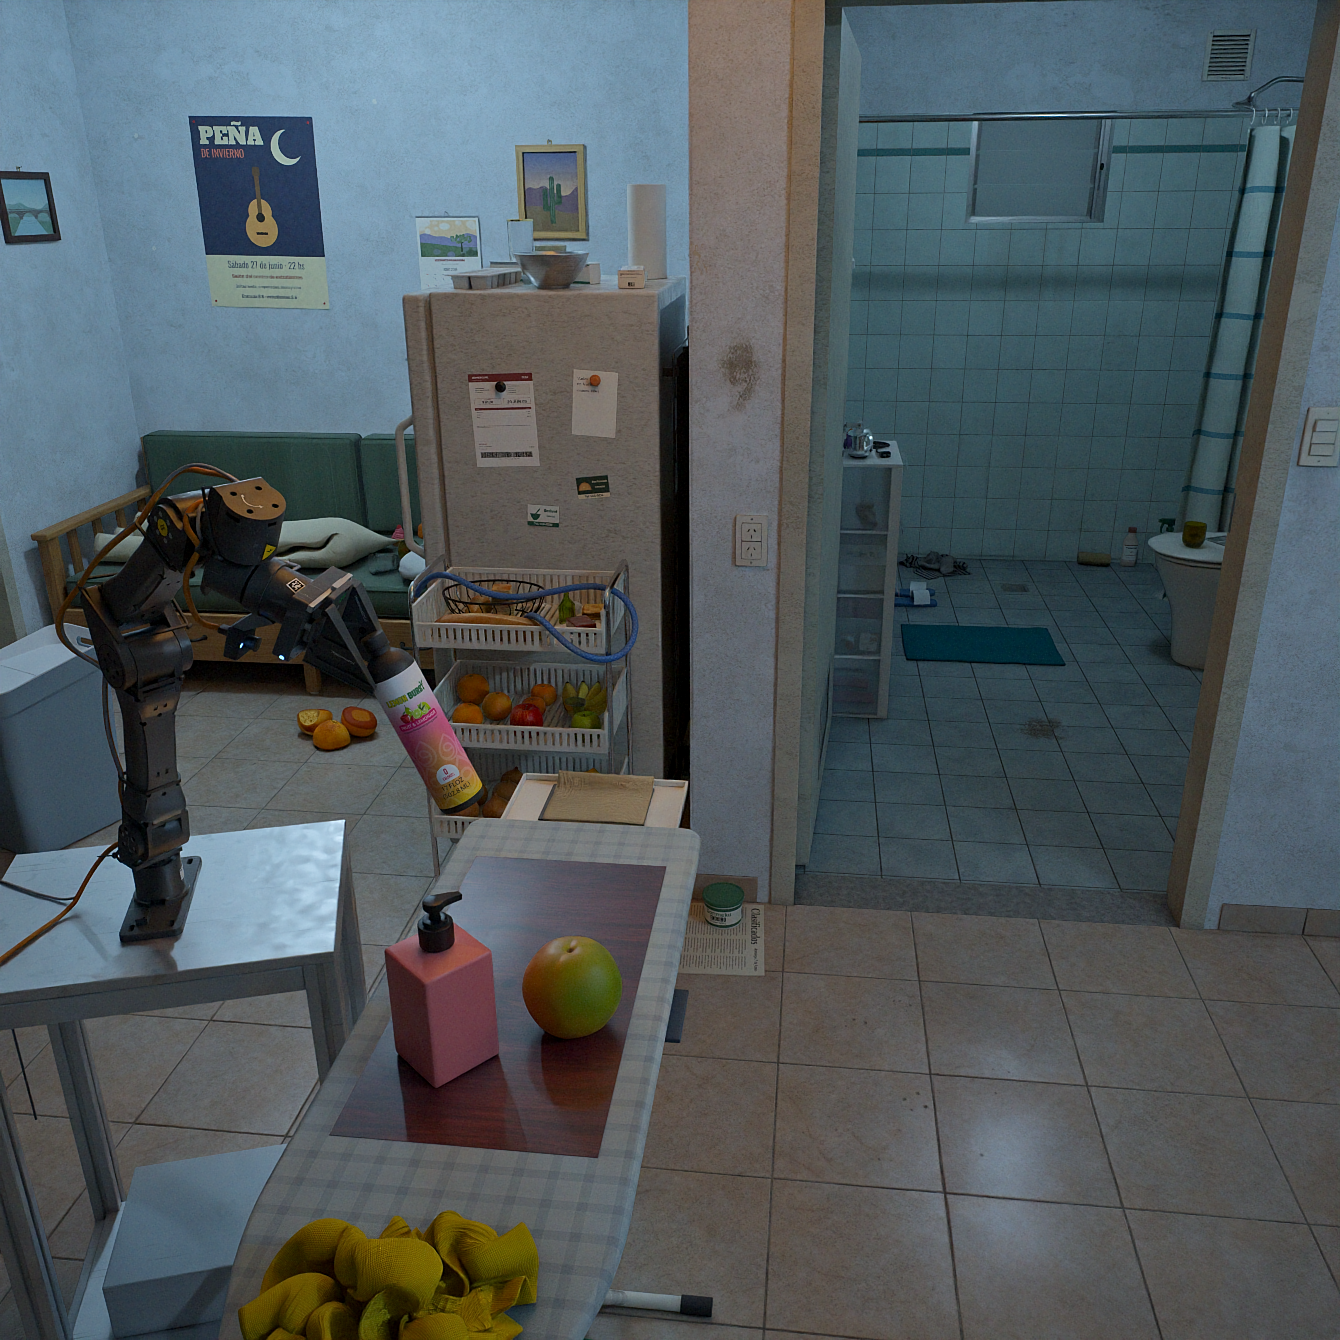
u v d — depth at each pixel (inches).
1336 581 99.56
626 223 170.47
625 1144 42.61
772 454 101.27
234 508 44.84
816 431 107.02
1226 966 107.48
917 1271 77.28
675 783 70.09
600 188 169.15
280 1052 97.62
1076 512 222.75
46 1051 97.95
